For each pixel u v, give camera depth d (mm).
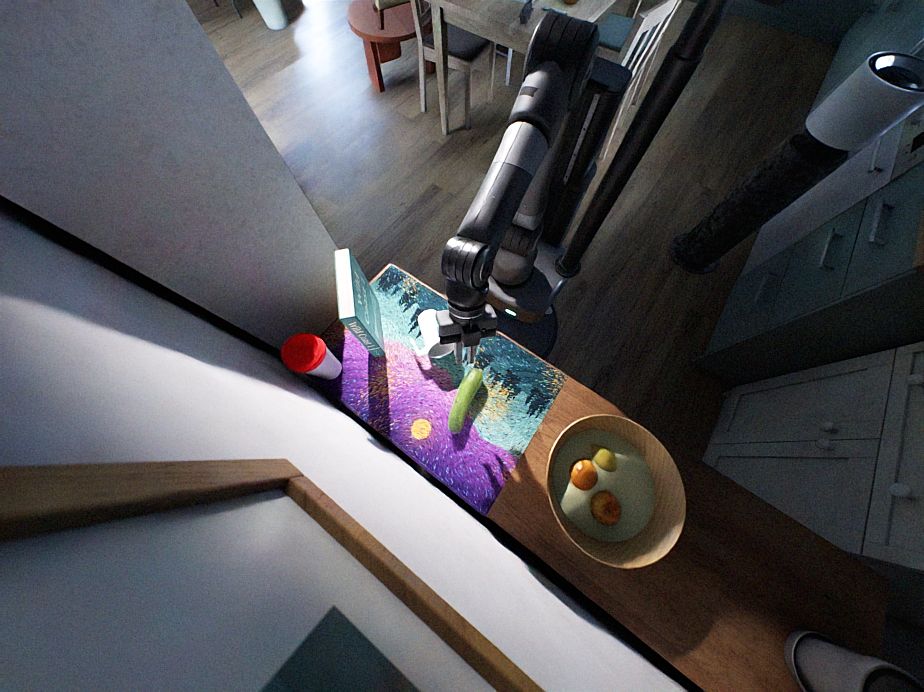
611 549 569
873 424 872
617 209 2035
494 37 1595
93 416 154
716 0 388
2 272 225
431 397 739
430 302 838
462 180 2113
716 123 2383
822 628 587
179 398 232
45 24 295
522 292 921
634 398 1554
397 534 283
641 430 625
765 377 1403
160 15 348
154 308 422
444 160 2184
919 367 864
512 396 743
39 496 86
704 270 1833
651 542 568
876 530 737
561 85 424
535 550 625
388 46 2459
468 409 729
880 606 601
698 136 2323
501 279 905
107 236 411
